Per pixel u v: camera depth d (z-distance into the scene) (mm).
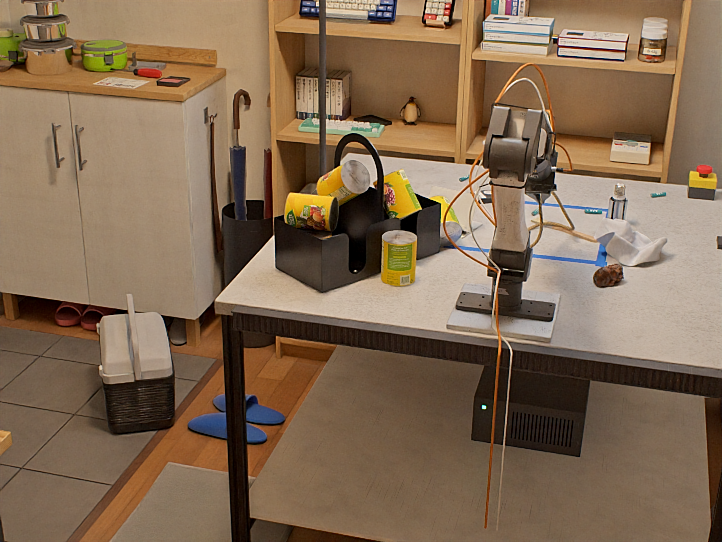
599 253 2480
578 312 2197
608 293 2282
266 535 2762
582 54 2987
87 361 3608
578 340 2084
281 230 2319
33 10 3398
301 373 3552
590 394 3007
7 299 3850
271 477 2624
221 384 3480
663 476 2649
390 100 3471
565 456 2724
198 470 3022
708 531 2453
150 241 3533
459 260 2433
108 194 3505
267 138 3654
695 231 2613
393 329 2123
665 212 2730
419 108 3406
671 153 3300
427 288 2294
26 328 3822
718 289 2308
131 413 3172
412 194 2356
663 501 2556
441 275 2356
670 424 2869
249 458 3097
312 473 2642
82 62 3541
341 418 2875
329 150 3600
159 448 3138
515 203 2015
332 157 3608
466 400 2969
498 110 1980
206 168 3540
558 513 2508
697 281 2345
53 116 3443
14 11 3724
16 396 3395
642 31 2945
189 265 3529
